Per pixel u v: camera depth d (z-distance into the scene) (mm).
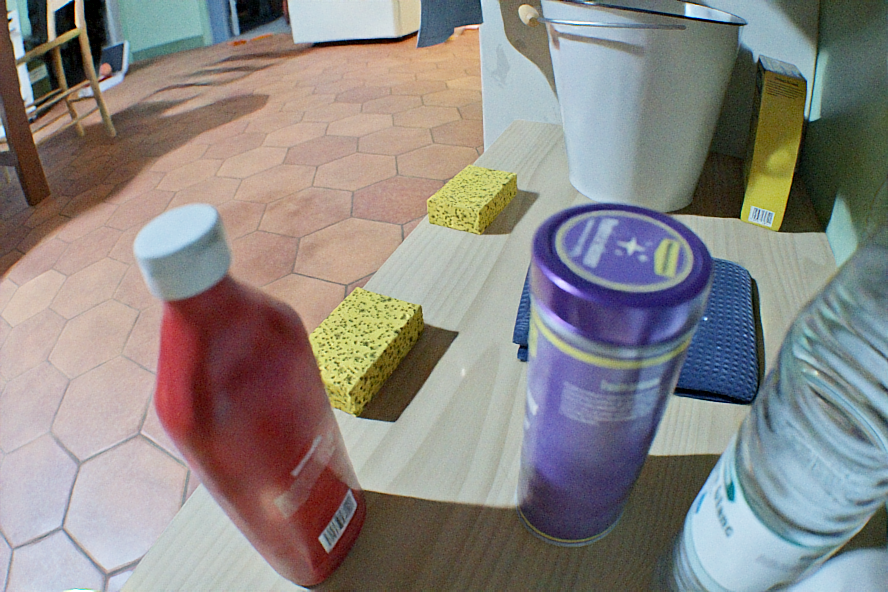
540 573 264
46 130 2000
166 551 275
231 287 175
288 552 229
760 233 533
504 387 387
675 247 188
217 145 1201
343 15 2006
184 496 424
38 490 405
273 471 199
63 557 343
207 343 166
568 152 617
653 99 474
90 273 765
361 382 364
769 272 472
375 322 410
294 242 779
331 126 1204
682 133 498
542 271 183
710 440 324
